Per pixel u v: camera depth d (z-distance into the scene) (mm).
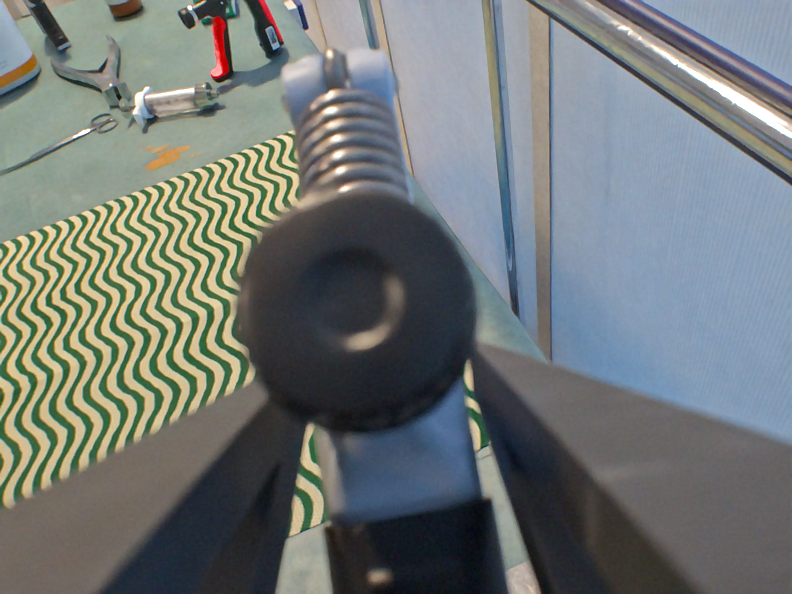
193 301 647
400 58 1235
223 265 673
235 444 75
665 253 656
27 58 1026
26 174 858
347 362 56
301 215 59
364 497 87
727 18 463
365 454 84
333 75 109
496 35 546
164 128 873
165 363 600
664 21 363
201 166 801
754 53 453
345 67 125
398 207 59
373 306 58
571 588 75
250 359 57
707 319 634
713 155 533
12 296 699
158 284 672
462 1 873
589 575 76
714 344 639
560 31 673
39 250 743
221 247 692
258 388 92
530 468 78
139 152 845
